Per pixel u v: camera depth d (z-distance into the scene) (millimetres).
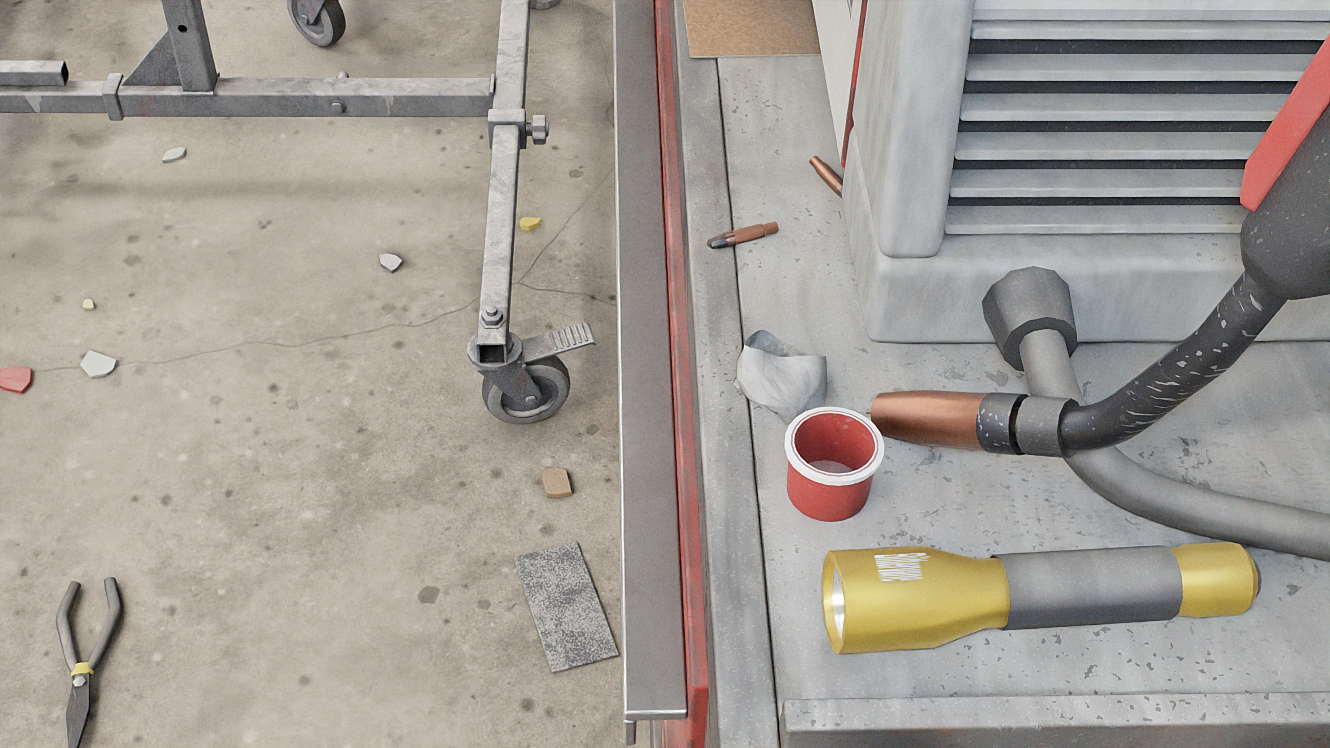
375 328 1889
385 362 1850
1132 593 514
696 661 564
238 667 1552
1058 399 539
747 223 673
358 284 1942
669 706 573
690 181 696
